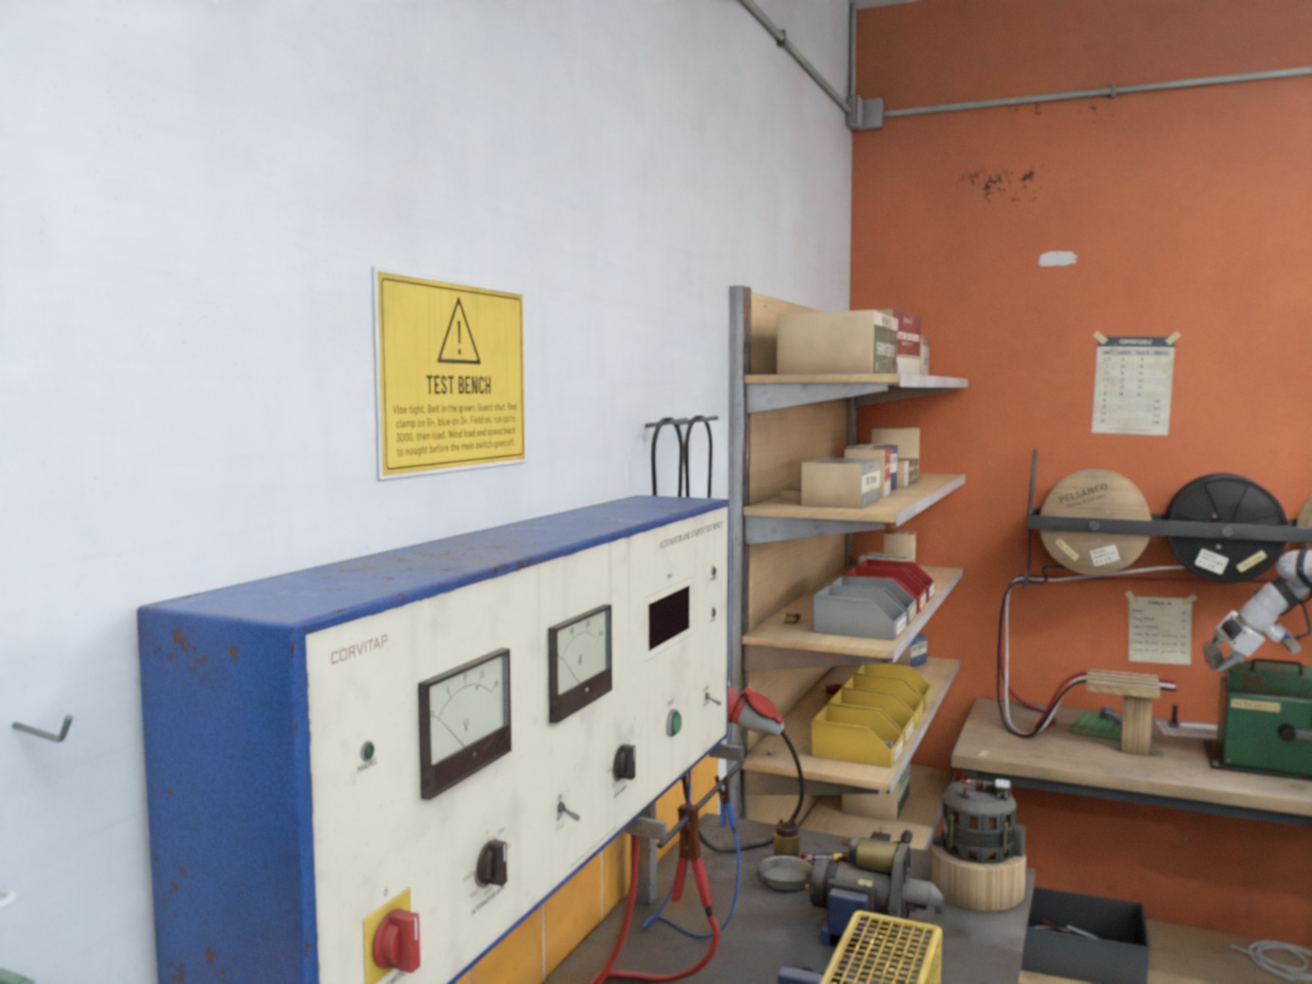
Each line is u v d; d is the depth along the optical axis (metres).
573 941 1.725
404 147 1.246
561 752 1.251
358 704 0.903
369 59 1.181
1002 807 1.850
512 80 1.462
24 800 0.832
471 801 1.074
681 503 1.704
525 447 1.527
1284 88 2.848
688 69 2.054
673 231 2.017
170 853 0.907
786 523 2.335
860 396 3.364
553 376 1.604
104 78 0.873
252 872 0.869
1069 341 3.132
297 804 0.842
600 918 1.818
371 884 0.928
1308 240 2.859
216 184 0.987
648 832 1.469
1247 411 2.958
